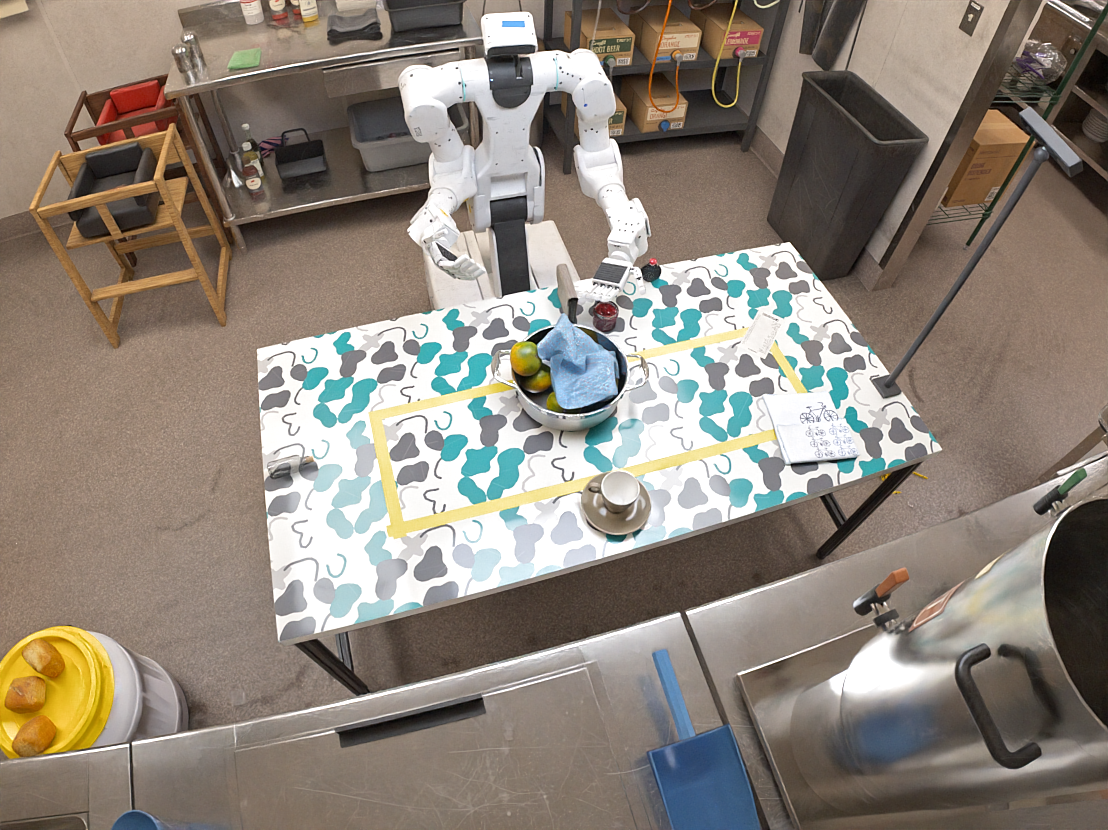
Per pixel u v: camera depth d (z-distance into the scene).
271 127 3.010
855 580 1.033
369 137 3.008
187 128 2.428
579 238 2.905
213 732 0.885
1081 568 0.551
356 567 1.265
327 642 1.851
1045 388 2.429
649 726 0.904
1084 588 0.560
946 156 2.138
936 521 2.079
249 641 1.844
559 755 0.867
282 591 1.232
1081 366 2.506
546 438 1.447
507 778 0.848
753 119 3.187
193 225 2.983
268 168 2.881
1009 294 2.762
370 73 2.309
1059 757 0.406
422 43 2.260
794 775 0.831
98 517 2.069
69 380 2.422
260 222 2.984
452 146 1.714
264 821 0.802
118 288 2.353
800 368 1.571
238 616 1.888
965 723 0.494
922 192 2.296
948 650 0.529
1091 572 0.544
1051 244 3.011
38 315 2.643
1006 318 2.666
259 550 2.018
